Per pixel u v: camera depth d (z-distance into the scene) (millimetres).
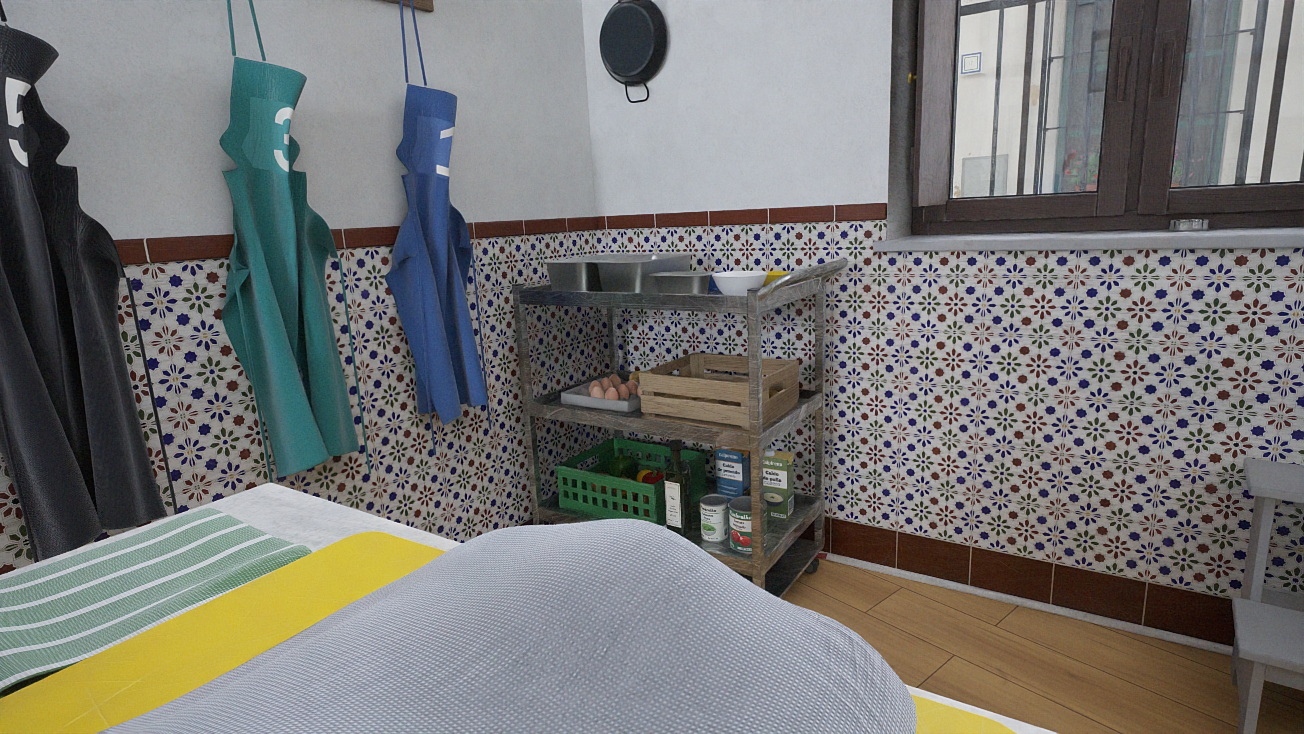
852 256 1933
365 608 282
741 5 1966
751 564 1706
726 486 2068
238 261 1407
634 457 2325
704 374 2102
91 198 1213
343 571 346
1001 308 1753
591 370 2434
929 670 1623
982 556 1904
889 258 1879
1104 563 1744
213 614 313
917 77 1604
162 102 1291
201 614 313
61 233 1129
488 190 1979
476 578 245
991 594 1892
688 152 2152
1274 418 1504
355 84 1612
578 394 2143
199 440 1383
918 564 2008
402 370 1774
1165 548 1665
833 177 1924
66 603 343
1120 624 1733
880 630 1783
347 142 1606
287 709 176
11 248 1102
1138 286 1588
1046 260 1678
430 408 1756
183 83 1317
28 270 1114
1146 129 1722
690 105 2116
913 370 1905
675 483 1882
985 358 1798
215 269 1384
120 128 1240
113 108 1229
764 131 2005
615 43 2150
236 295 1418
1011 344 1758
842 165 1904
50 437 1102
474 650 204
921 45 1586
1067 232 1841
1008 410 1793
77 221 1140
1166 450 1623
